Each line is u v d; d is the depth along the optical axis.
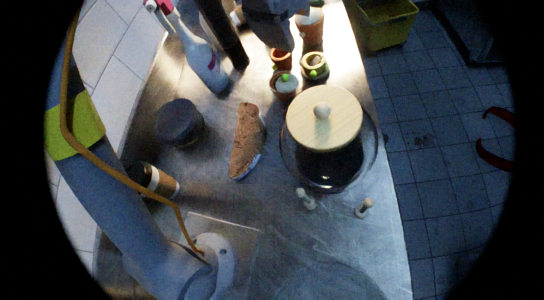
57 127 0.107
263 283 0.314
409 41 1.562
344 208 0.336
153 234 0.196
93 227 0.327
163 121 0.444
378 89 1.442
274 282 0.311
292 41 0.390
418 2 1.612
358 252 0.302
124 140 0.406
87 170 0.130
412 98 1.344
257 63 0.547
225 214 0.383
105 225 0.155
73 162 0.122
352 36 0.504
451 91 1.289
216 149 0.456
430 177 1.103
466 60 1.356
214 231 0.359
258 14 0.339
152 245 0.194
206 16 0.413
